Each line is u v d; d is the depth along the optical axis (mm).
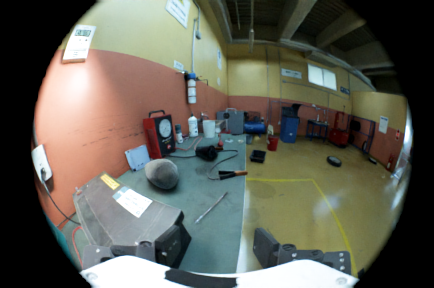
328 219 657
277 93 3467
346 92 2383
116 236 68
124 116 430
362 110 1814
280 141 3302
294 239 623
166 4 282
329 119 3190
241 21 2263
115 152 389
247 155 2420
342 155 2012
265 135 3983
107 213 96
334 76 2388
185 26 686
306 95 3176
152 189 357
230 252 167
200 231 222
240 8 1522
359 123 2066
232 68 3450
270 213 994
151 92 605
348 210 590
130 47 299
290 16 968
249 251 619
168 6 317
